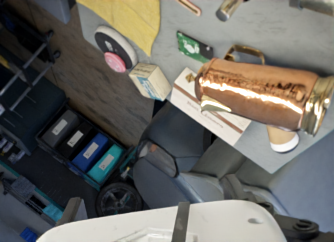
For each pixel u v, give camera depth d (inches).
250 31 33.56
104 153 237.53
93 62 160.69
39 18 159.92
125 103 175.03
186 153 97.96
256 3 30.77
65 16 52.34
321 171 65.55
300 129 31.96
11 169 234.14
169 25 40.12
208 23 36.11
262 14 31.27
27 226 228.41
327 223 68.55
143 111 169.08
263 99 31.44
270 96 31.14
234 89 32.36
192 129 99.45
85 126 223.72
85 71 174.61
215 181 69.84
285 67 34.42
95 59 156.95
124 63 50.32
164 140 99.02
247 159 68.97
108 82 167.77
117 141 234.69
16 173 233.80
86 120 221.76
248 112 32.69
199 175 73.00
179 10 37.25
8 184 217.60
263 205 8.05
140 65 50.07
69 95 220.45
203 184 81.22
